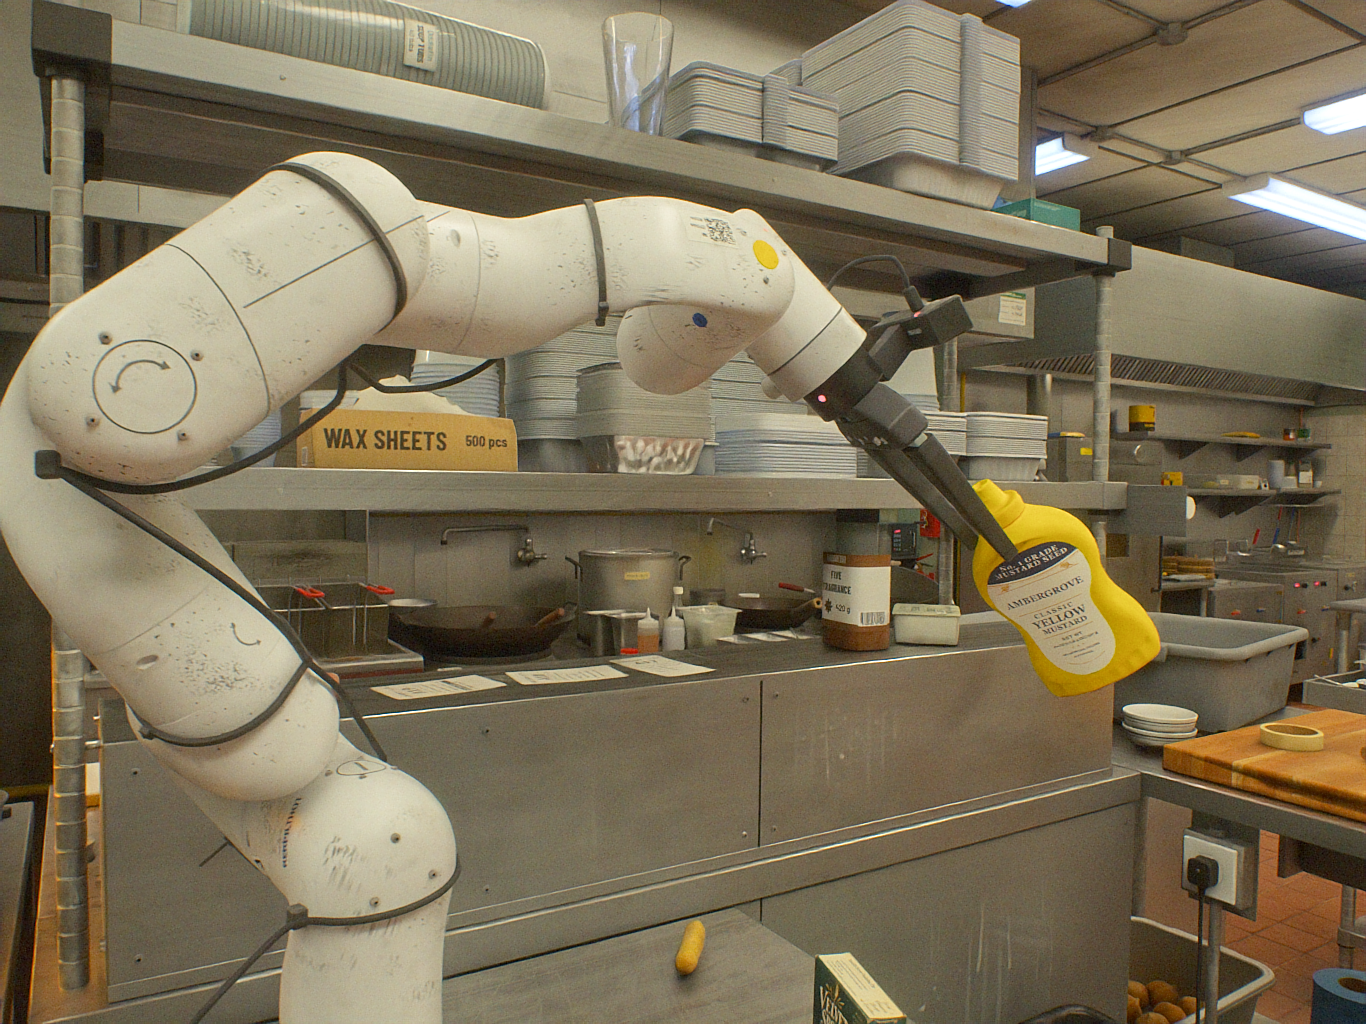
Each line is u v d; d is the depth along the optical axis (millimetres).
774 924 1225
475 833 1021
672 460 1204
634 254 571
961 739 1393
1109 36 3409
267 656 521
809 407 4664
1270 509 7523
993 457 1484
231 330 427
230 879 899
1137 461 5366
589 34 2749
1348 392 7389
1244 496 6994
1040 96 3950
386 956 558
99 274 2996
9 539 482
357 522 3404
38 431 490
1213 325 5351
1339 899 3313
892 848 1318
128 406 408
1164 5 3178
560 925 1065
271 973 912
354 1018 554
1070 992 1538
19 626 3060
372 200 459
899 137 1301
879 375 732
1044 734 1487
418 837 563
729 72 1237
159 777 866
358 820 550
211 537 519
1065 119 4163
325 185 446
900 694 1329
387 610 2926
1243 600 5974
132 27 858
